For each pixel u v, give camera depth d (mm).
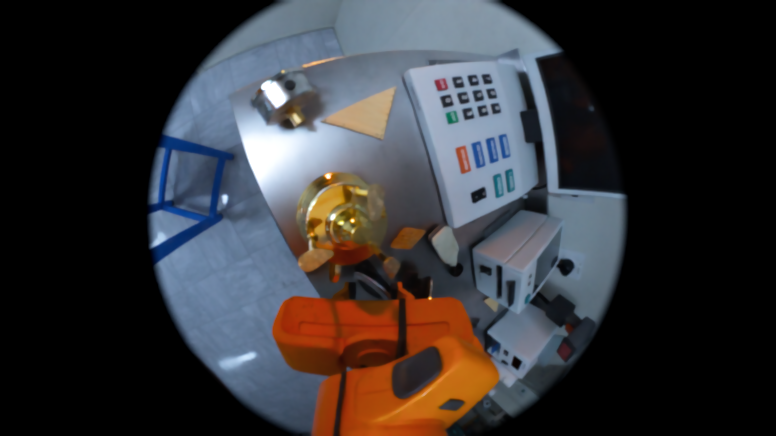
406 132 255
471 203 289
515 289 272
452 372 67
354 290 228
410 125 255
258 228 974
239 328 990
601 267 269
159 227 666
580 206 298
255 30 584
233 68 701
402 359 89
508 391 1171
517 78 257
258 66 767
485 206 296
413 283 308
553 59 161
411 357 86
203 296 855
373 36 640
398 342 133
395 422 61
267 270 1033
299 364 130
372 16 560
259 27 579
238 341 993
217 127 758
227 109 759
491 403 1240
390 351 139
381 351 136
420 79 221
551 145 239
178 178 698
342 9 686
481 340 483
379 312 179
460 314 175
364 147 236
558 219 307
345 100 214
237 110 163
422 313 179
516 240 314
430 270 321
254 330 1040
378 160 247
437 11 347
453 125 248
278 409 1215
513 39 252
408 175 269
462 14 302
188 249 785
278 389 1184
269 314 1075
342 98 212
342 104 213
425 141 269
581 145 193
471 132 256
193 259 807
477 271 359
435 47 442
